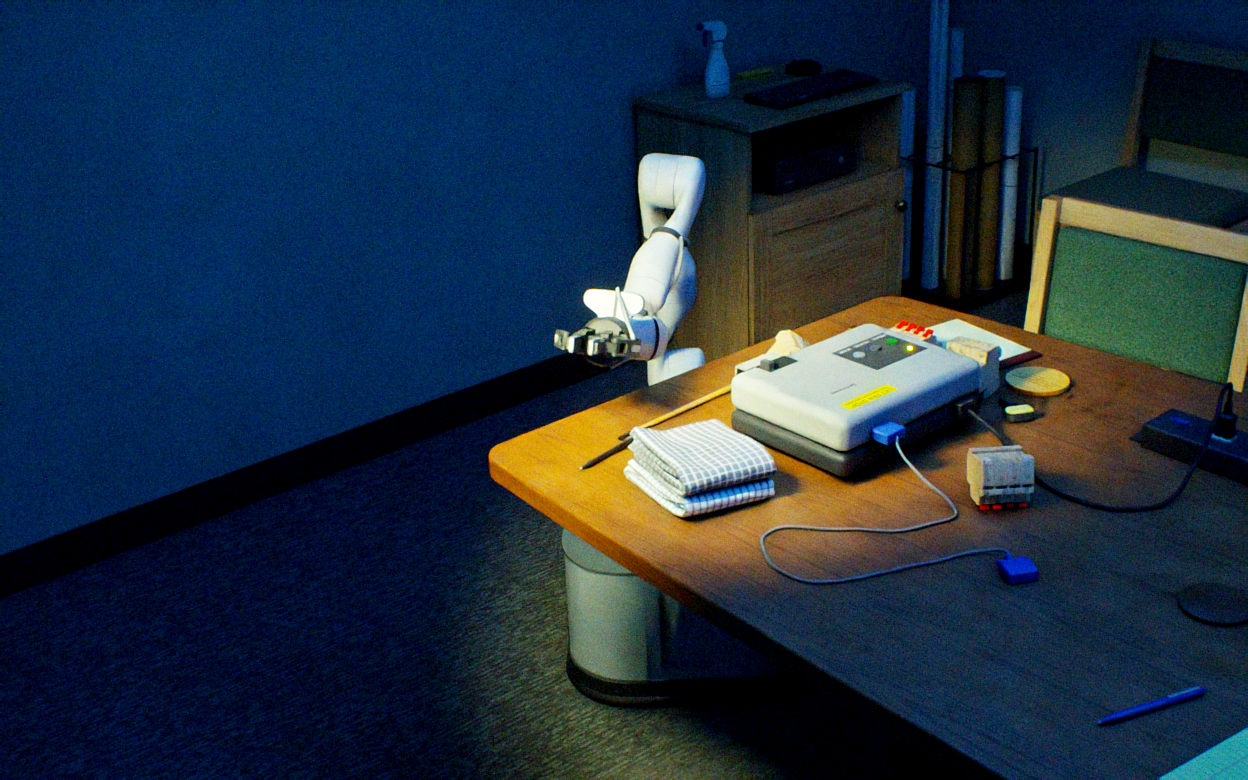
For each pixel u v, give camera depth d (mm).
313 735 2912
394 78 3689
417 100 3750
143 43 3248
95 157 3253
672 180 2607
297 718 2963
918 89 4991
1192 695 1685
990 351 2397
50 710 3004
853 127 4393
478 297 4056
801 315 4219
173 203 3405
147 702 3023
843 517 2094
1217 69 4248
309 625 3265
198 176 3426
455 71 3798
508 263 4088
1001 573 1941
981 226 4756
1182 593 1876
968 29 4939
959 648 1799
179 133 3365
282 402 3750
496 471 2283
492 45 3848
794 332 2700
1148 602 1872
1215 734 1630
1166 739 1626
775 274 4100
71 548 3480
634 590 2857
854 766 2777
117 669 3131
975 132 4559
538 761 2822
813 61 4323
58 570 3474
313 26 3504
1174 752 1605
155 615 3318
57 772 2823
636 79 4192
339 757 2848
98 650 3198
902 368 2281
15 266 3205
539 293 4190
